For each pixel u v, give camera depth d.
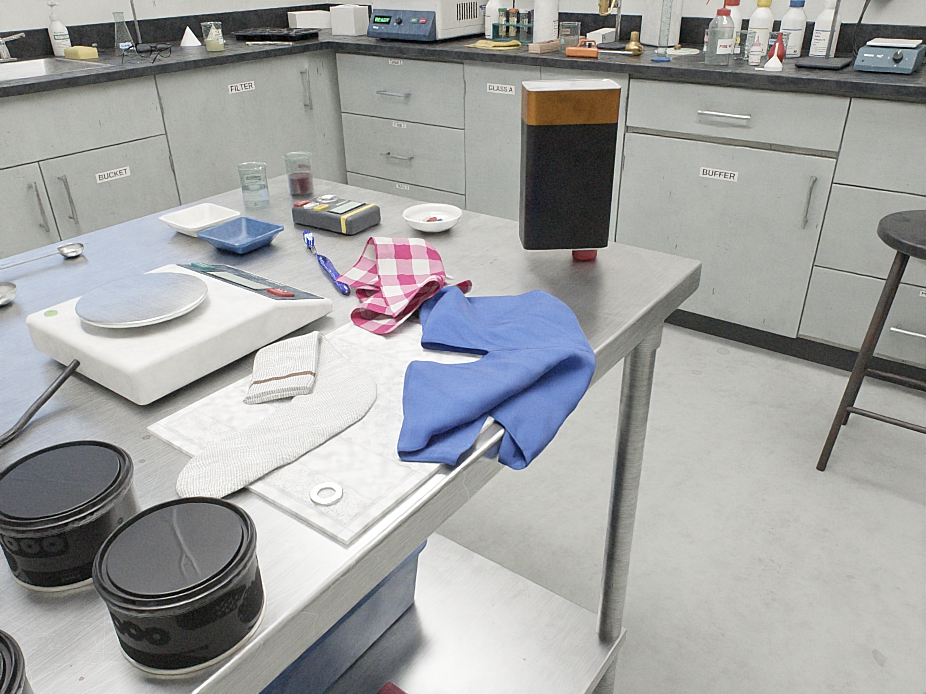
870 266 2.169
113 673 0.409
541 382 0.660
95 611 0.447
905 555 1.680
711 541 1.728
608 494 1.881
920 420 2.150
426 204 1.072
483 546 1.724
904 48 2.064
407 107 2.949
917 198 2.029
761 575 1.633
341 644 1.130
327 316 0.802
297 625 0.450
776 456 2.009
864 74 2.069
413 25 2.868
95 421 0.629
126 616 0.391
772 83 2.101
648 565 1.664
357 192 1.207
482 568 1.366
